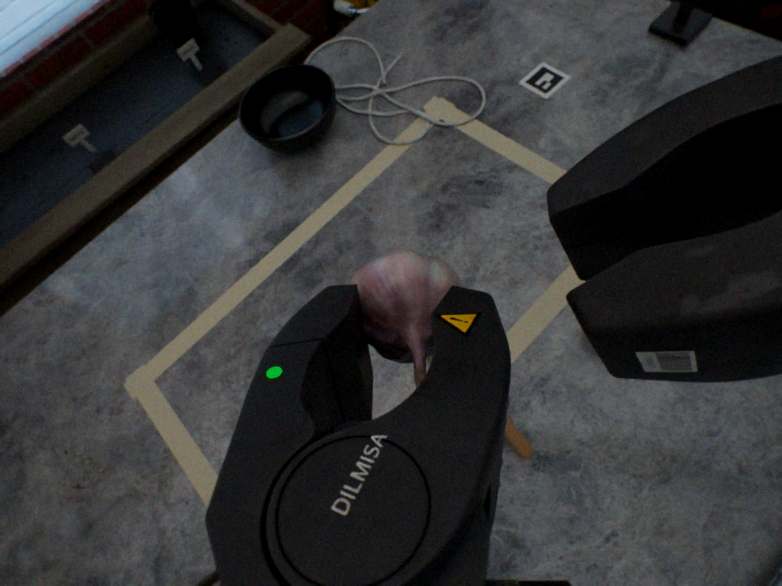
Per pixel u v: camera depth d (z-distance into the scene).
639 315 0.136
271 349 0.156
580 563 0.439
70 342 0.654
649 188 0.156
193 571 0.502
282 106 0.740
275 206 0.682
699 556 0.424
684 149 0.146
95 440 0.586
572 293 0.152
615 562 0.434
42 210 1.308
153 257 0.687
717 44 0.648
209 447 0.554
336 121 0.727
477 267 0.582
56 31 1.395
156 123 1.364
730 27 0.655
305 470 0.120
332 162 0.695
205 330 0.620
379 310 0.201
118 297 0.670
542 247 0.576
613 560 0.435
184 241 0.688
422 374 0.187
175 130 1.213
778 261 0.118
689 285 0.129
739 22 1.730
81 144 1.390
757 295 0.118
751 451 0.449
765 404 0.463
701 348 0.142
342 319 0.169
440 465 0.117
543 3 0.744
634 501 0.451
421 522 0.107
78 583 0.520
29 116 1.435
